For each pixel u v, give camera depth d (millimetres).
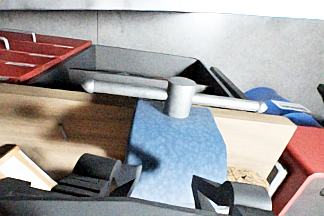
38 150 368
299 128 574
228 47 1137
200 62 1017
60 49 755
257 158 393
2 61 545
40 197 53
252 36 1106
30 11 1009
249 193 90
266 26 1078
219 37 1107
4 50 650
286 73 1228
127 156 190
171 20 1055
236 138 364
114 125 342
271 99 1100
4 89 315
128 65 1075
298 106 1039
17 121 333
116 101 335
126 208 50
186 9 270
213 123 238
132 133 199
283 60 1183
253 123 347
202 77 950
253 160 395
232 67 1201
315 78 1249
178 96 216
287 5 269
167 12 1034
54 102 315
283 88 1283
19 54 626
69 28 1061
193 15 1044
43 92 325
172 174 189
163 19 1051
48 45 788
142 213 50
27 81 494
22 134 347
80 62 825
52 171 398
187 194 185
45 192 70
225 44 1128
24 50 675
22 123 335
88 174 90
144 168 187
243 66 1199
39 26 1049
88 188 78
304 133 550
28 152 370
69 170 397
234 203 87
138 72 1098
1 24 1036
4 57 578
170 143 197
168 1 264
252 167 406
